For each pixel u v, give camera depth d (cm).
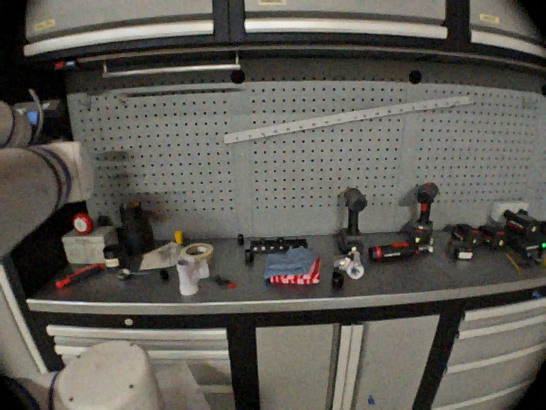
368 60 99.7
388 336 85.4
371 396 94.2
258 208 119.1
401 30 73.8
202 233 118.7
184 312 79.3
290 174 112.1
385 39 75.3
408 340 86.4
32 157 28.5
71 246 97.1
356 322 85.5
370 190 115.3
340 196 115.7
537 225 96.9
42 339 82.4
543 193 118.7
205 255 95.3
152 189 112.0
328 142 108.7
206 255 95.6
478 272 87.9
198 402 65.2
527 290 83.1
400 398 95.7
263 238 108.7
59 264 94.3
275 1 71.7
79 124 102.9
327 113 105.3
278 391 91.3
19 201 21.6
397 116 106.4
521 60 79.9
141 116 103.2
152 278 91.0
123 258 96.9
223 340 84.4
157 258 101.0
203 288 85.4
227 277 91.0
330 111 105.1
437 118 106.9
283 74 100.5
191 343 83.7
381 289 82.6
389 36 75.1
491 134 109.4
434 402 98.0
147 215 115.4
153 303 78.5
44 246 87.2
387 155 111.0
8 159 23.3
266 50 86.1
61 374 41.2
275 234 120.0
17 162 24.4
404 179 114.2
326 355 86.7
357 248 101.7
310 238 117.8
